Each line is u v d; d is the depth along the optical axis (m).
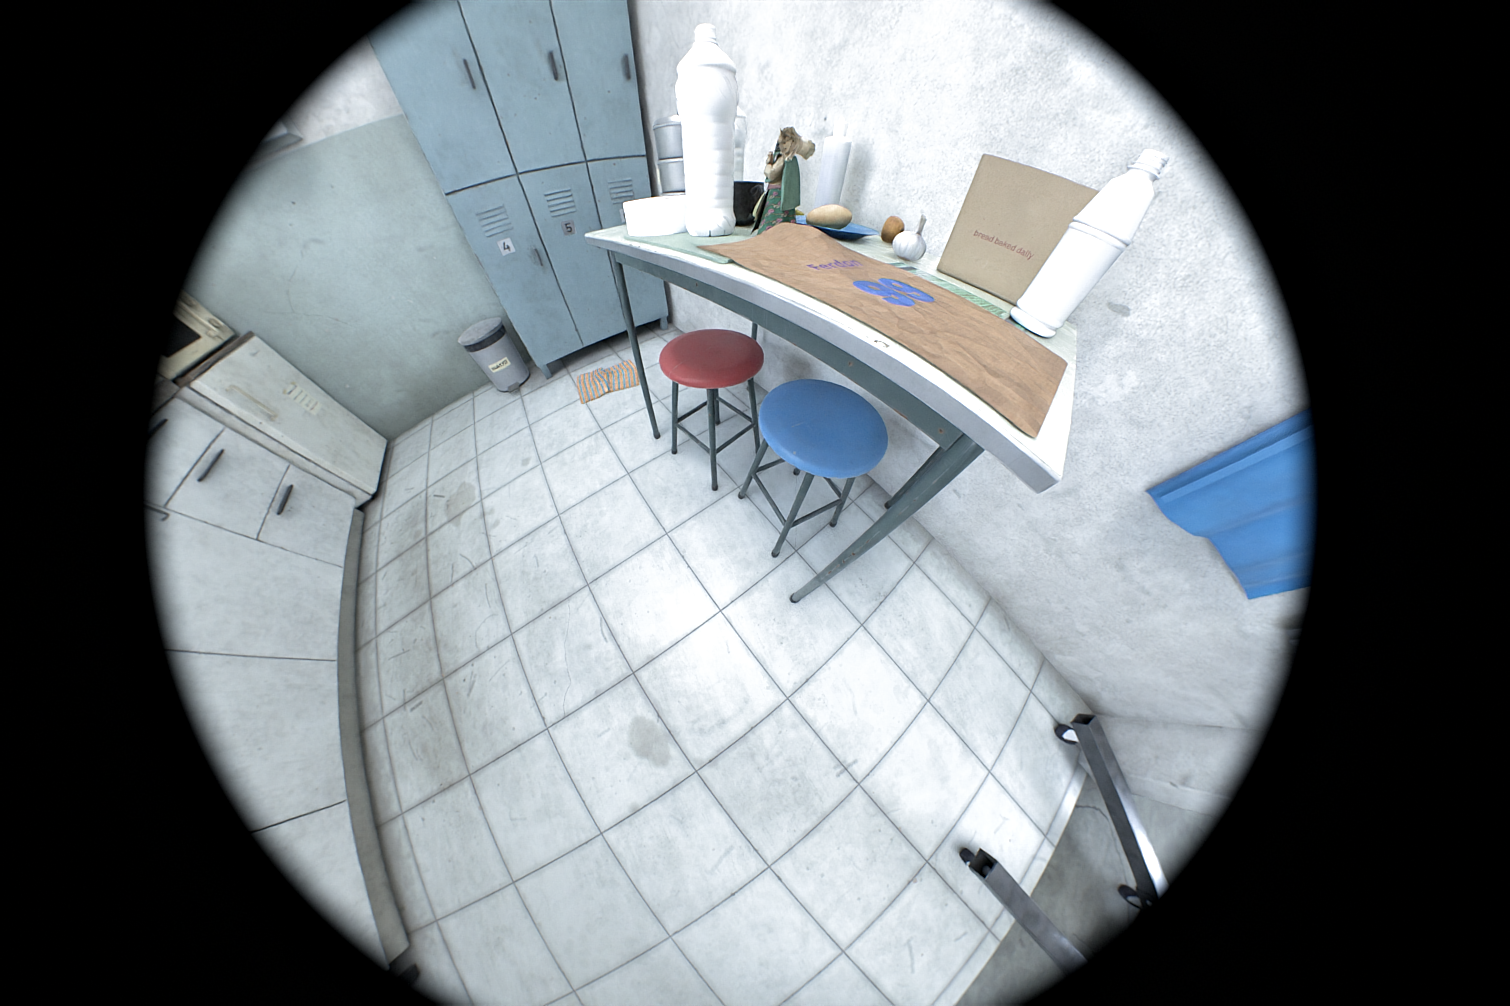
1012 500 0.575
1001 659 0.642
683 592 0.787
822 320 0.194
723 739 0.580
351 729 0.436
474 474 1.015
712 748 0.567
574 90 0.509
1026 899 0.226
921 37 0.187
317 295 0.552
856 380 0.247
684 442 1.097
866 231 0.424
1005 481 0.572
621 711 0.607
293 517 0.514
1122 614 0.391
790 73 0.355
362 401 0.928
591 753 0.543
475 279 0.986
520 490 0.971
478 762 0.488
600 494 0.964
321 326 0.623
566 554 0.839
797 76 0.352
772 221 0.324
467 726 0.534
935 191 0.358
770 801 0.496
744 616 0.753
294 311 0.515
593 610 0.748
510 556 0.825
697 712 0.615
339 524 0.696
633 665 0.673
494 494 0.959
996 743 0.516
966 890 0.323
